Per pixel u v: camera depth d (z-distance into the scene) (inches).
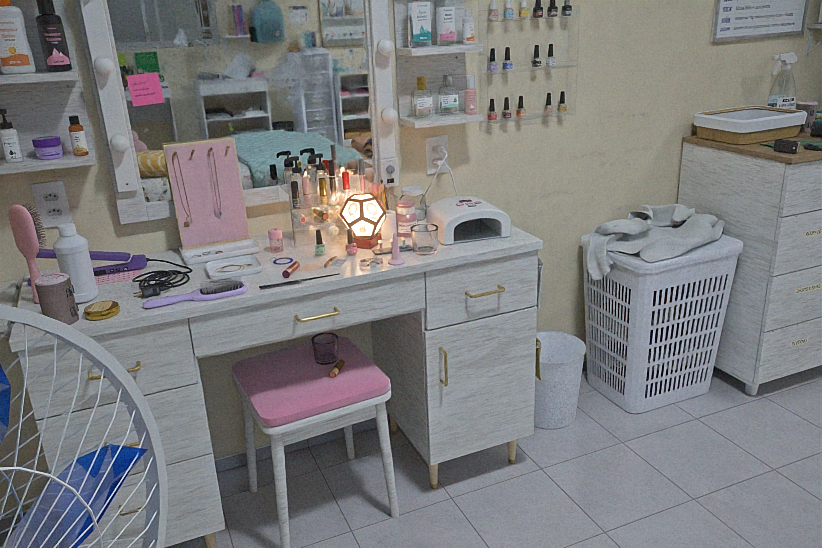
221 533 79.18
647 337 92.85
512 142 91.86
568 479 85.39
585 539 76.01
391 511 79.95
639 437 92.92
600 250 93.18
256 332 66.74
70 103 69.87
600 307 102.55
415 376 79.49
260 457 91.23
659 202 105.18
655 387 102.19
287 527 73.74
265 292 65.56
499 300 77.00
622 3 91.91
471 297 73.86
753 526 76.92
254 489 85.37
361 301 70.20
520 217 96.07
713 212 99.66
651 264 88.06
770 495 81.46
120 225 75.74
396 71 82.42
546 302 102.57
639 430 94.34
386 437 76.53
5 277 72.90
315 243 78.51
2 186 70.22
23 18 64.31
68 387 61.37
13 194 70.82
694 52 99.02
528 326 79.78
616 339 96.54
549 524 78.31
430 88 84.45
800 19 104.25
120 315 61.96
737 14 99.36
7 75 63.80
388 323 84.95
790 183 88.32
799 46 106.44
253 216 81.20
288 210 76.65
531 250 76.07
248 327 66.26
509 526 78.25
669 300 91.96
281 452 71.00
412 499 83.11
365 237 75.76
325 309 68.88
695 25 97.64
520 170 93.70
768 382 104.51
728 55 101.60
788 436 91.90
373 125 82.13
